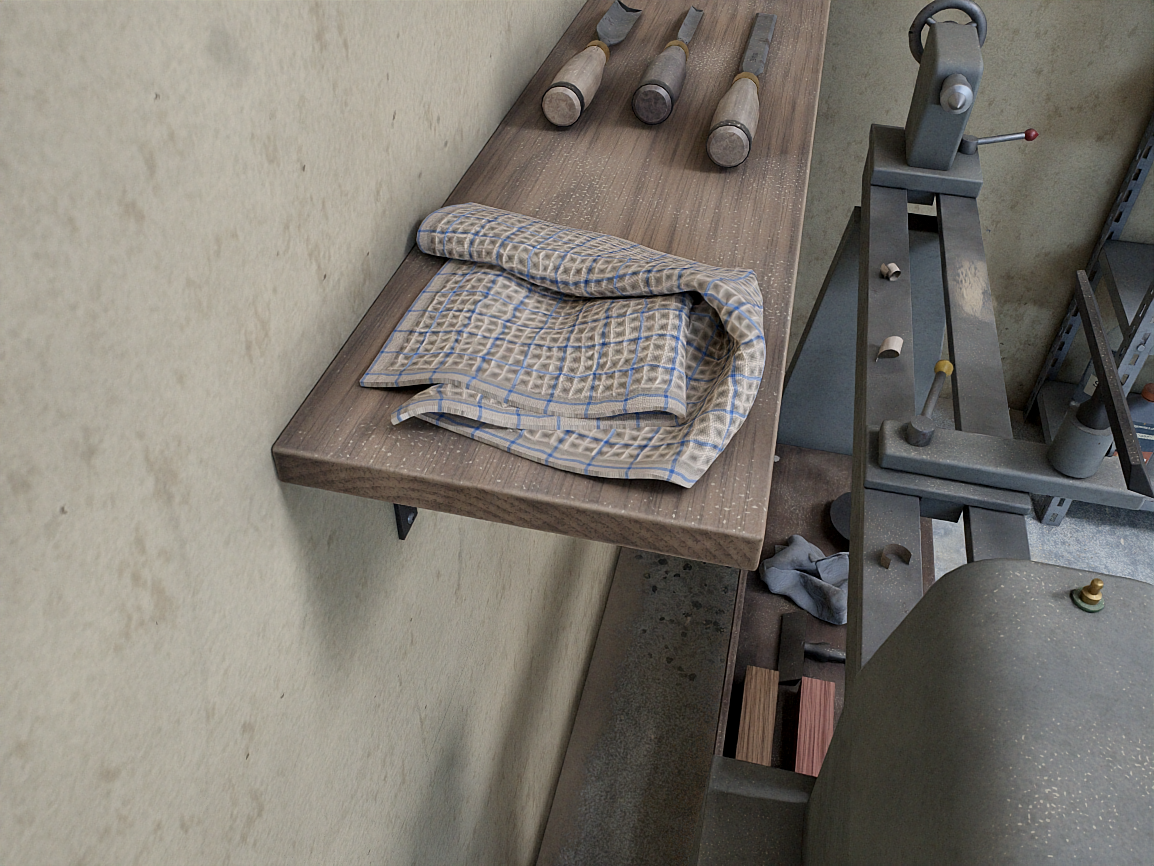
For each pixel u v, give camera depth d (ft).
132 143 0.996
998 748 1.648
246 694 1.467
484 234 1.730
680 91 2.284
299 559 1.572
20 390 0.900
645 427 1.431
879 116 6.874
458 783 3.012
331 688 1.809
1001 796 1.585
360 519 1.808
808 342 5.846
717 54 2.606
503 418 1.422
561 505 1.342
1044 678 1.726
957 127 4.592
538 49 2.471
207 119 1.117
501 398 1.445
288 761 1.668
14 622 0.945
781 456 6.317
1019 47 6.376
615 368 1.470
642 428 1.430
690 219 1.933
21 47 0.833
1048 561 6.963
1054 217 7.065
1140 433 6.872
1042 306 7.546
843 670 5.087
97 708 1.102
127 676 1.150
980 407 3.586
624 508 1.330
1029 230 7.171
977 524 3.138
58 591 1.002
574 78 2.201
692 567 6.834
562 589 4.468
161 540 1.171
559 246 1.704
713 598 6.631
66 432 0.972
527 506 1.359
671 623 6.464
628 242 1.825
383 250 1.696
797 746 4.566
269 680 1.538
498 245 1.701
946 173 4.791
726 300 1.465
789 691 4.982
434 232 1.766
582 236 1.773
